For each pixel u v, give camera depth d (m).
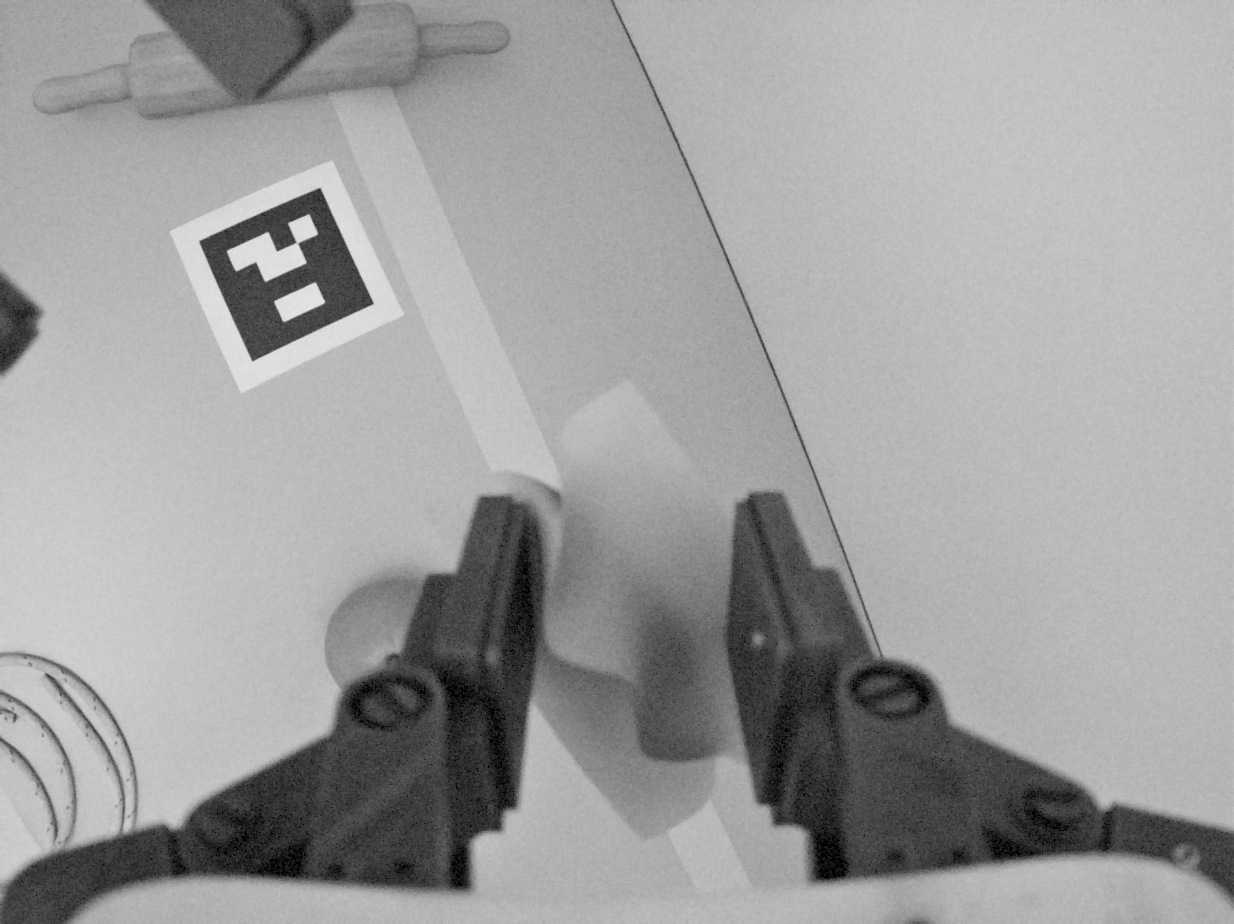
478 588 0.098
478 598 0.096
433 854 0.065
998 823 0.072
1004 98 0.253
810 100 0.338
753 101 0.371
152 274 0.337
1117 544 0.294
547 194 0.412
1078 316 0.269
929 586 0.419
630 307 0.429
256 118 0.354
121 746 0.322
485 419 0.398
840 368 0.408
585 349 0.419
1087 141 0.233
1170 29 0.188
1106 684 0.327
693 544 0.134
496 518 0.114
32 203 0.312
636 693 0.108
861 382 0.398
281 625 0.359
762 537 0.111
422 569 0.385
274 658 0.357
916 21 0.268
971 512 0.366
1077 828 0.070
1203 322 0.224
